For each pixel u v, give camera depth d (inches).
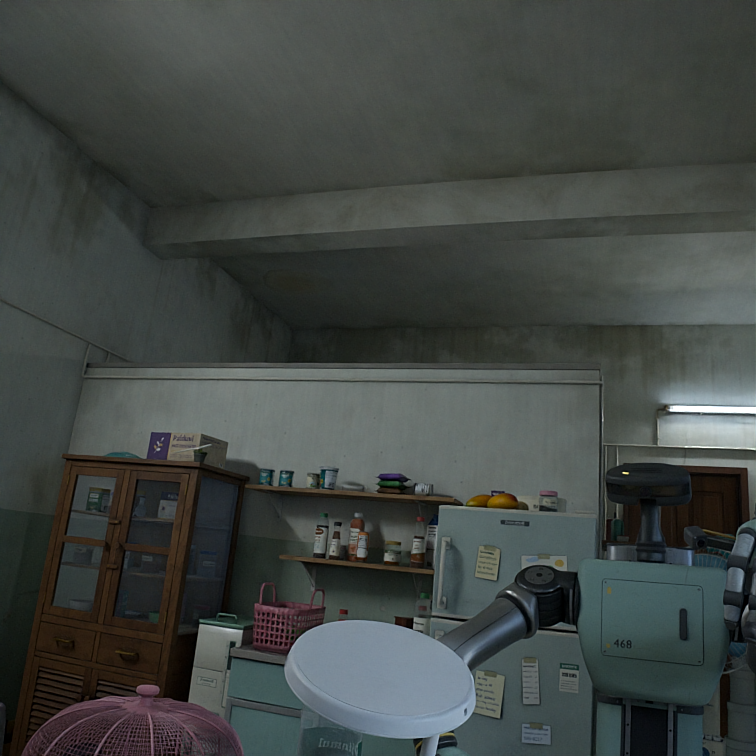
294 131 133.08
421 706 21.95
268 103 125.07
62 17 106.48
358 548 111.43
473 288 201.40
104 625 107.14
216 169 149.44
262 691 95.79
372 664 24.22
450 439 119.02
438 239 149.76
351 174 146.72
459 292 205.41
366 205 150.47
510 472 114.18
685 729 54.03
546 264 180.73
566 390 115.49
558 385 116.16
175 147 142.08
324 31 105.81
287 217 156.02
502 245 172.59
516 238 145.69
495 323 228.50
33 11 105.42
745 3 91.13
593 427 112.29
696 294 189.25
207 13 103.86
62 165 140.15
